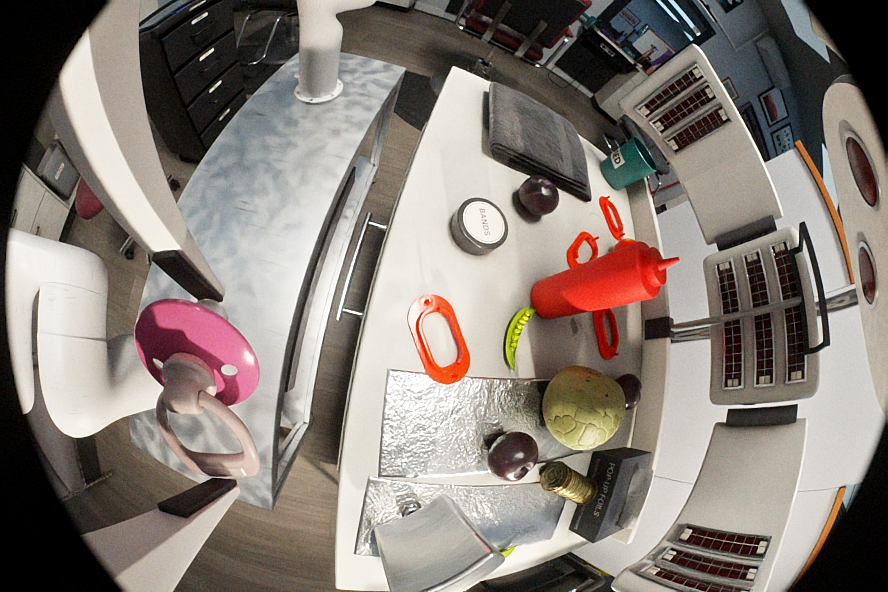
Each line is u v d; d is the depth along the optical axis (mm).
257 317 342
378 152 923
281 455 428
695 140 306
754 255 247
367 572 168
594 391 229
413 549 142
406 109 1306
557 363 327
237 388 53
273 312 355
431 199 308
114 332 447
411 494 220
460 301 292
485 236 291
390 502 209
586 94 2512
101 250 429
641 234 474
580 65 2120
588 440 222
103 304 78
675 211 710
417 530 167
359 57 536
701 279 584
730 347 273
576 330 353
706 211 357
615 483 257
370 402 231
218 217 336
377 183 1145
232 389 52
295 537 622
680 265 671
